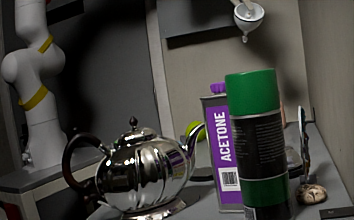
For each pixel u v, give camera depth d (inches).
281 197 18.98
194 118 58.70
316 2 27.44
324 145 35.92
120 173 20.26
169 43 54.37
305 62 54.96
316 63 36.02
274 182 18.55
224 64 55.83
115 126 58.85
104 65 55.16
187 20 49.91
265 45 54.91
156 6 51.67
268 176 18.34
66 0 50.58
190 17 49.77
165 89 56.41
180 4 48.99
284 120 46.71
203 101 20.07
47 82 55.53
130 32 53.47
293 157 27.24
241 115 17.45
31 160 39.41
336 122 26.30
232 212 22.08
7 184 34.76
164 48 54.62
